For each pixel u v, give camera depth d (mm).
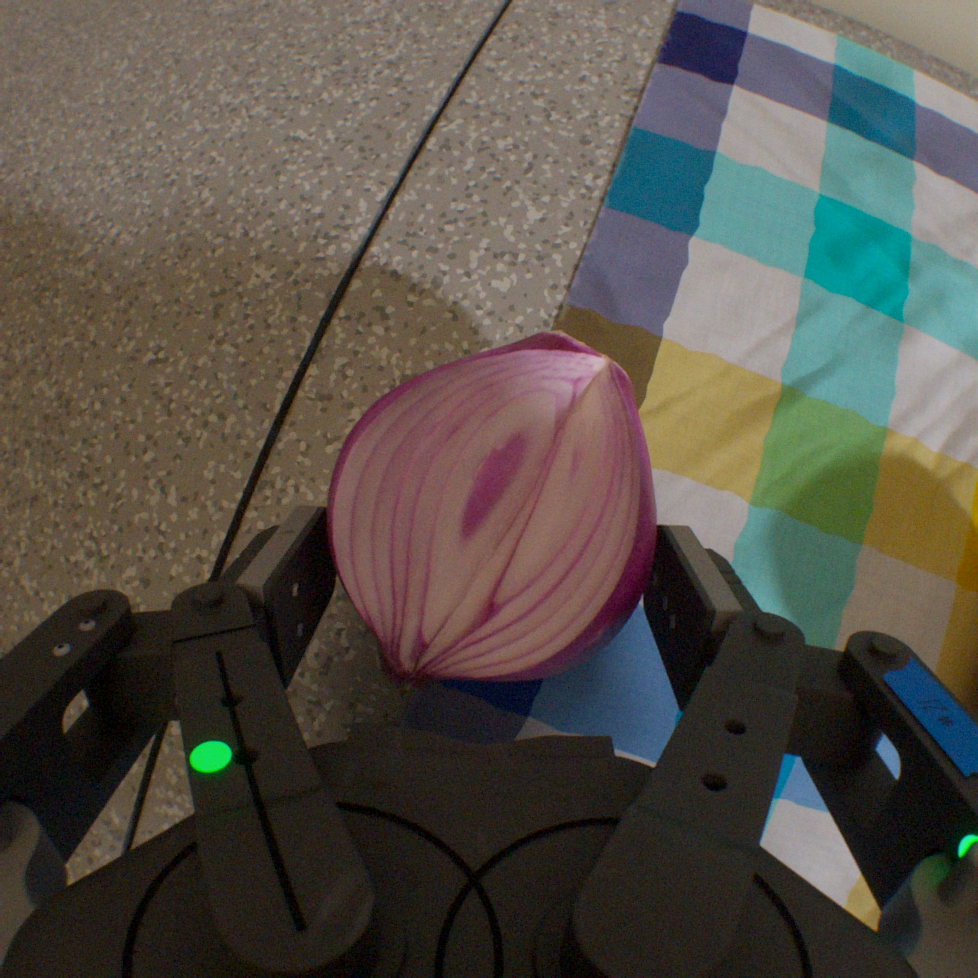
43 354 188
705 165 180
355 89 200
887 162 177
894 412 160
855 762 77
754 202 176
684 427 164
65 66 225
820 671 80
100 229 197
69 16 237
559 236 180
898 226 172
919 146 178
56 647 68
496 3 205
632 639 154
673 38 194
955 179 174
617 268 175
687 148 182
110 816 154
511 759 61
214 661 64
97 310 189
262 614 92
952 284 166
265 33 212
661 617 115
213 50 213
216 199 194
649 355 169
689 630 98
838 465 158
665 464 163
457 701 154
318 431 173
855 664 75
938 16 170
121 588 168
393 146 192
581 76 193
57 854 51
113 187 201
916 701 65
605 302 173
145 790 160
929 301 166
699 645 92
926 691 66
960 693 141
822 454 159
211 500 171
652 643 153
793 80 187
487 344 174
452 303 178
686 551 110
